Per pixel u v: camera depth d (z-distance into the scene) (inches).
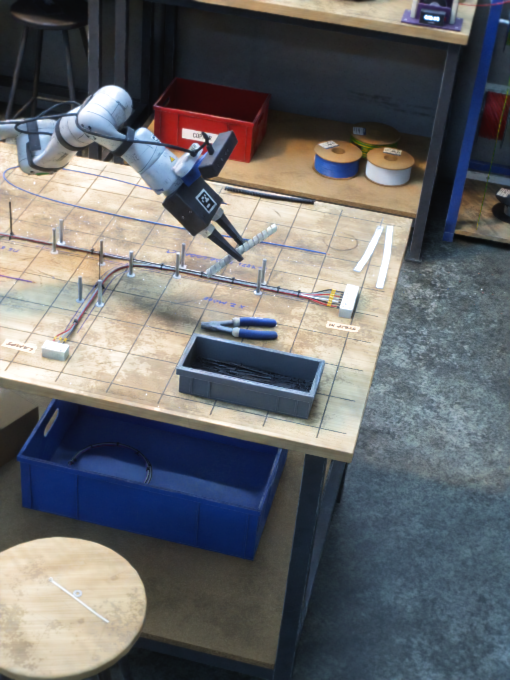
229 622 101.77
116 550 107.64
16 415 114.93
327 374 87.85
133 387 84.58
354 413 84.26
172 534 108.52
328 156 171.43
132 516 108.41
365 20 150.25
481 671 109.45
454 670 109.28
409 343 152.77
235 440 120.28
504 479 132.17
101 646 75.93
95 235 101.65
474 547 122.84
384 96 185.93
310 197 168.16
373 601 115.47
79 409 122.95
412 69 182.33
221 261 85.31
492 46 157.34
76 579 80.46
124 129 82.14
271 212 107.66
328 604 114.66
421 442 136.32
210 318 92.66
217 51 188.27
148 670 106.34
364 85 185.68
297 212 108.05
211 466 117.93
